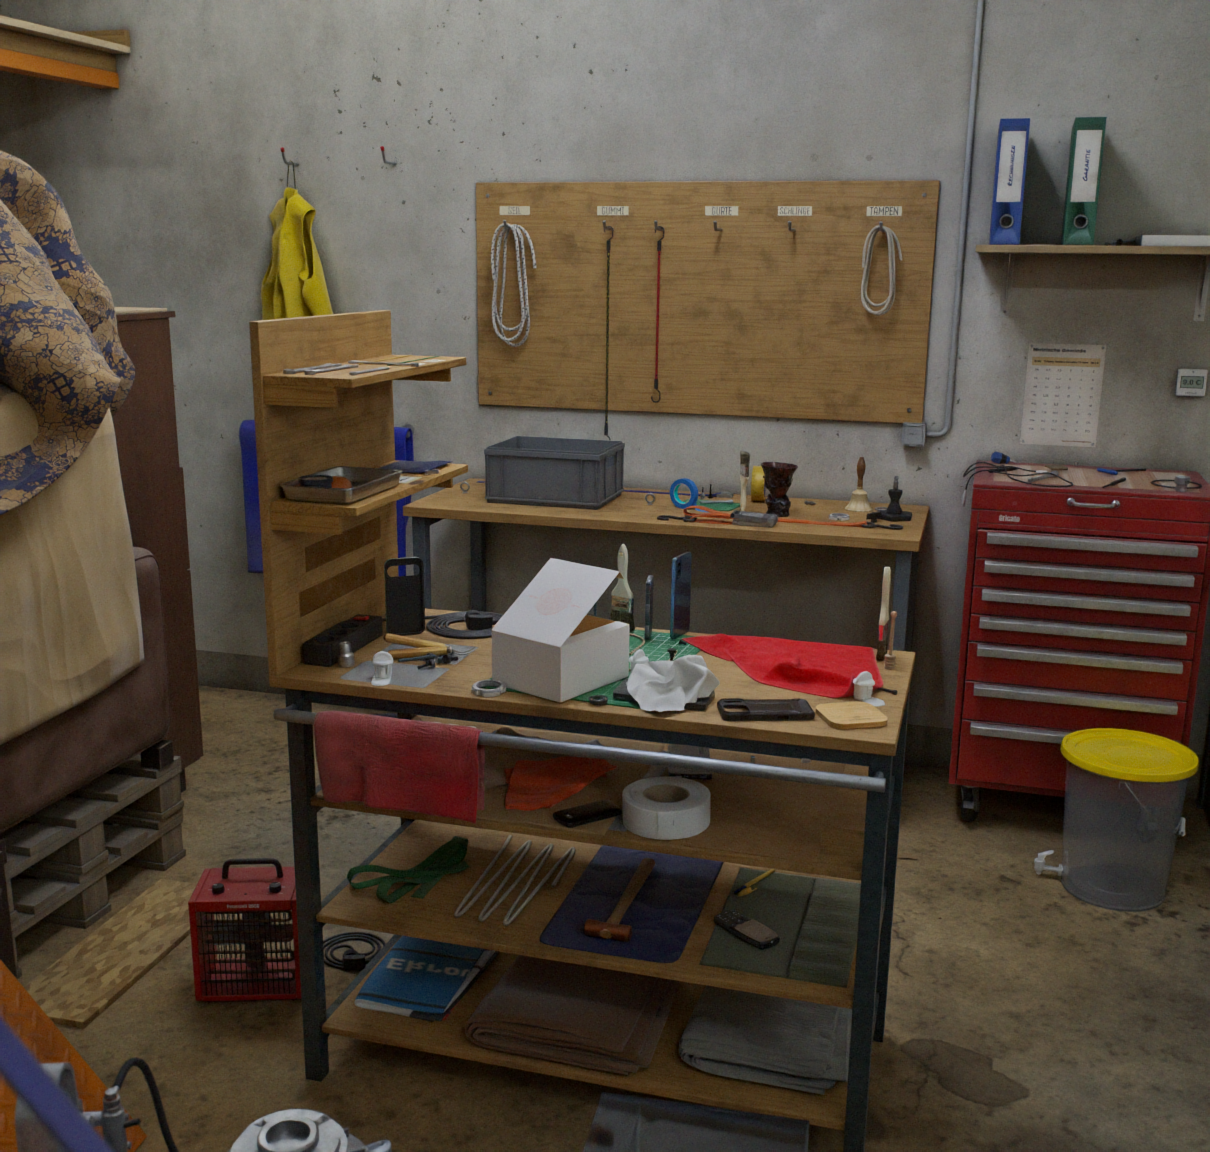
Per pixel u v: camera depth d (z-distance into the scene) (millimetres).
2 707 2746
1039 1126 2480
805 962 2347
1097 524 3456
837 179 3863
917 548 3524
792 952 2388
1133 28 3556
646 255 4061
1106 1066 2667
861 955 2198
